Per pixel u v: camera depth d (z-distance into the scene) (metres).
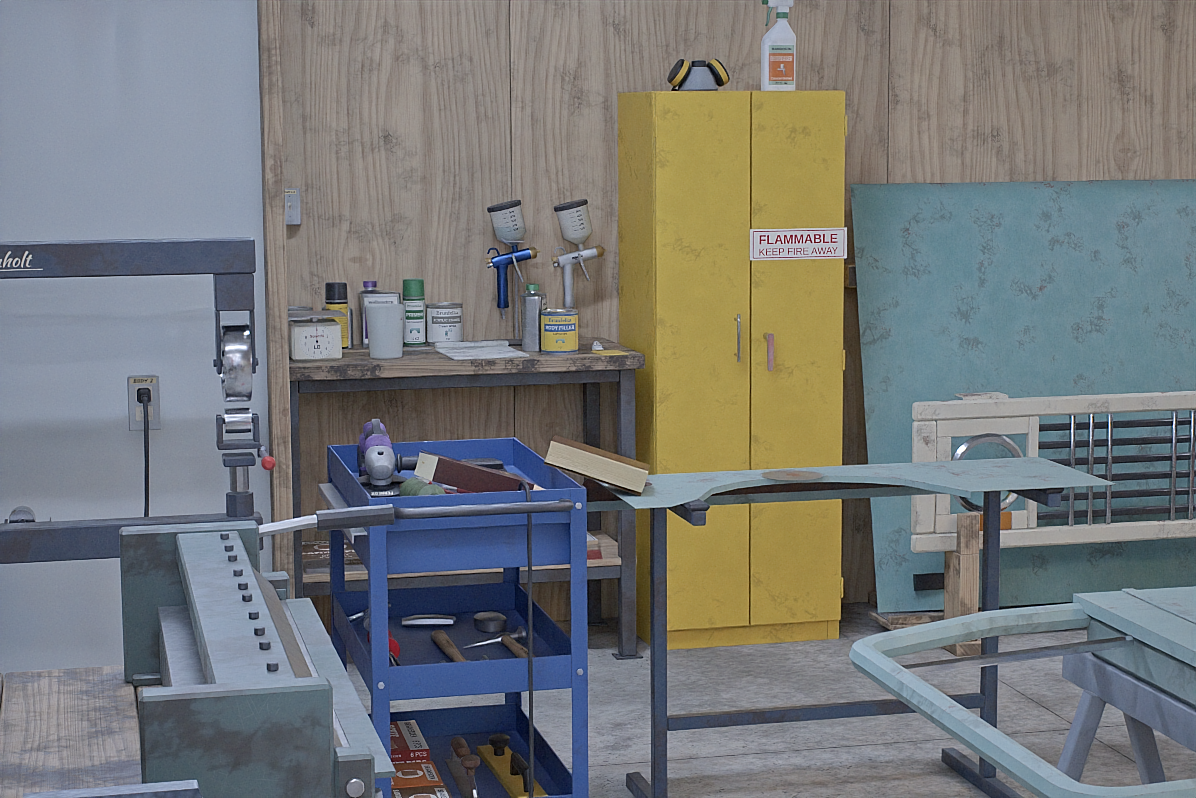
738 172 6.310
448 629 4.912
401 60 6.499
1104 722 5.677
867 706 5.000
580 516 4.370
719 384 6.378
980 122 6.956
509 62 6.576
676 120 6.247
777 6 6.452
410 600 5.042
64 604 4.478
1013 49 6.951
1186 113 7.119
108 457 4.461
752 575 6.478
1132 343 6.817
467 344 6.396
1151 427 6.809
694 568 6.432
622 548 6.325
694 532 6.418
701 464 6.396
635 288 6.521
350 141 6.494
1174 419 6.493
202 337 4.475
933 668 3.199
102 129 4.376
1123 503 6.769
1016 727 5.635
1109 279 6.824
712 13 6.705
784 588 6.507
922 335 6.719
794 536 6.494
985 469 4.896
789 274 6.386
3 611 4.451
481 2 6.533
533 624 4.903
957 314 6.730
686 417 6.367
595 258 6.716
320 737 2.028
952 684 6.061
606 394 6.779
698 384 6.363
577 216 6.491
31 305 4.387
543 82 6.608
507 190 6.624
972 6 6.900
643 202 6.392
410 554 4.334
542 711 5.814
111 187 4.394
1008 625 3.428
